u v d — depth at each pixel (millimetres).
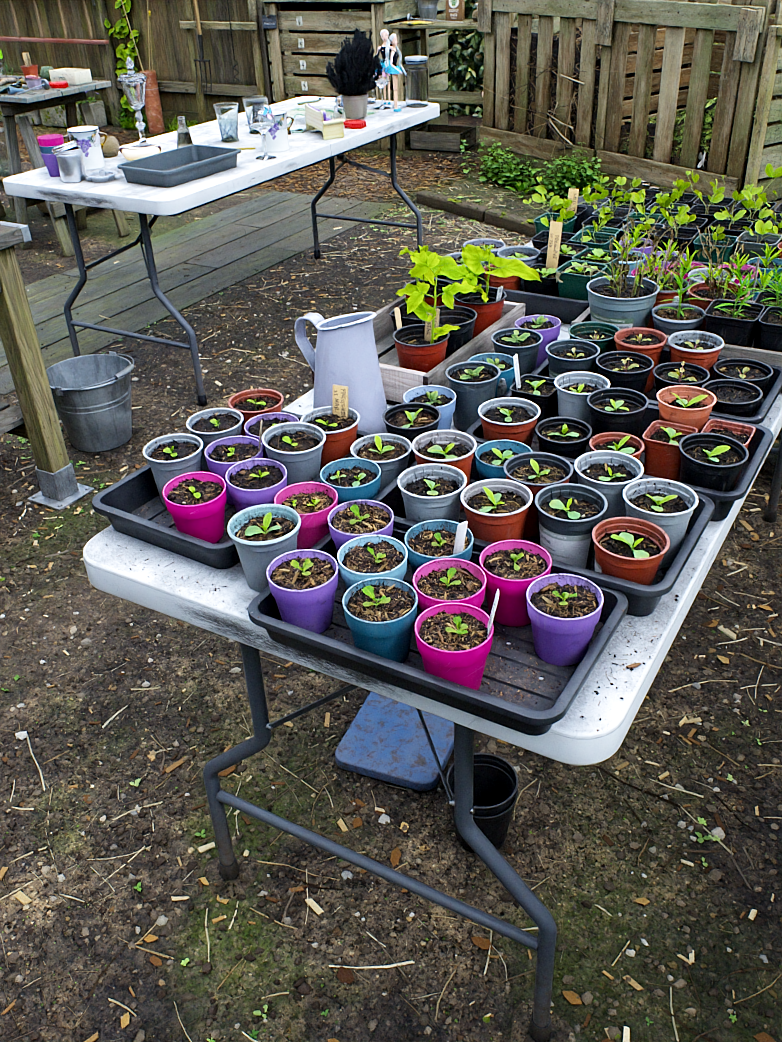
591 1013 1482
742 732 1968
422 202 5644
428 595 1058
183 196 2965
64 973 1573
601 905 1640
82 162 3158
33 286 4611
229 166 3247
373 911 1647
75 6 7914
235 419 1435
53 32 8159
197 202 3024
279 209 5680
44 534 2718
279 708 2073
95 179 3146
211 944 1607
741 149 4668
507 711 941
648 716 2016
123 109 8067
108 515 1284
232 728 2034
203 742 2000
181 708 2089
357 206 5678
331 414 1444
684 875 1684
